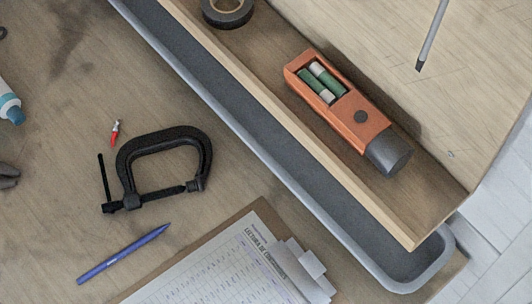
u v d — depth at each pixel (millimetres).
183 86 1061
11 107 1015
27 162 1012
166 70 1073
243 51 865
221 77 1062
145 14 1112
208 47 875
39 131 1032
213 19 865
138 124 1036
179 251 956
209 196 988
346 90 803
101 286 936
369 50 771
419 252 948
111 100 1053
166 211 980
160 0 907
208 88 1055
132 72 1072
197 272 939
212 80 1060
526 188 747
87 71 1074
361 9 731
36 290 933
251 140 956
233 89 1054
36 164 1010
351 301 925
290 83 828
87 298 929
